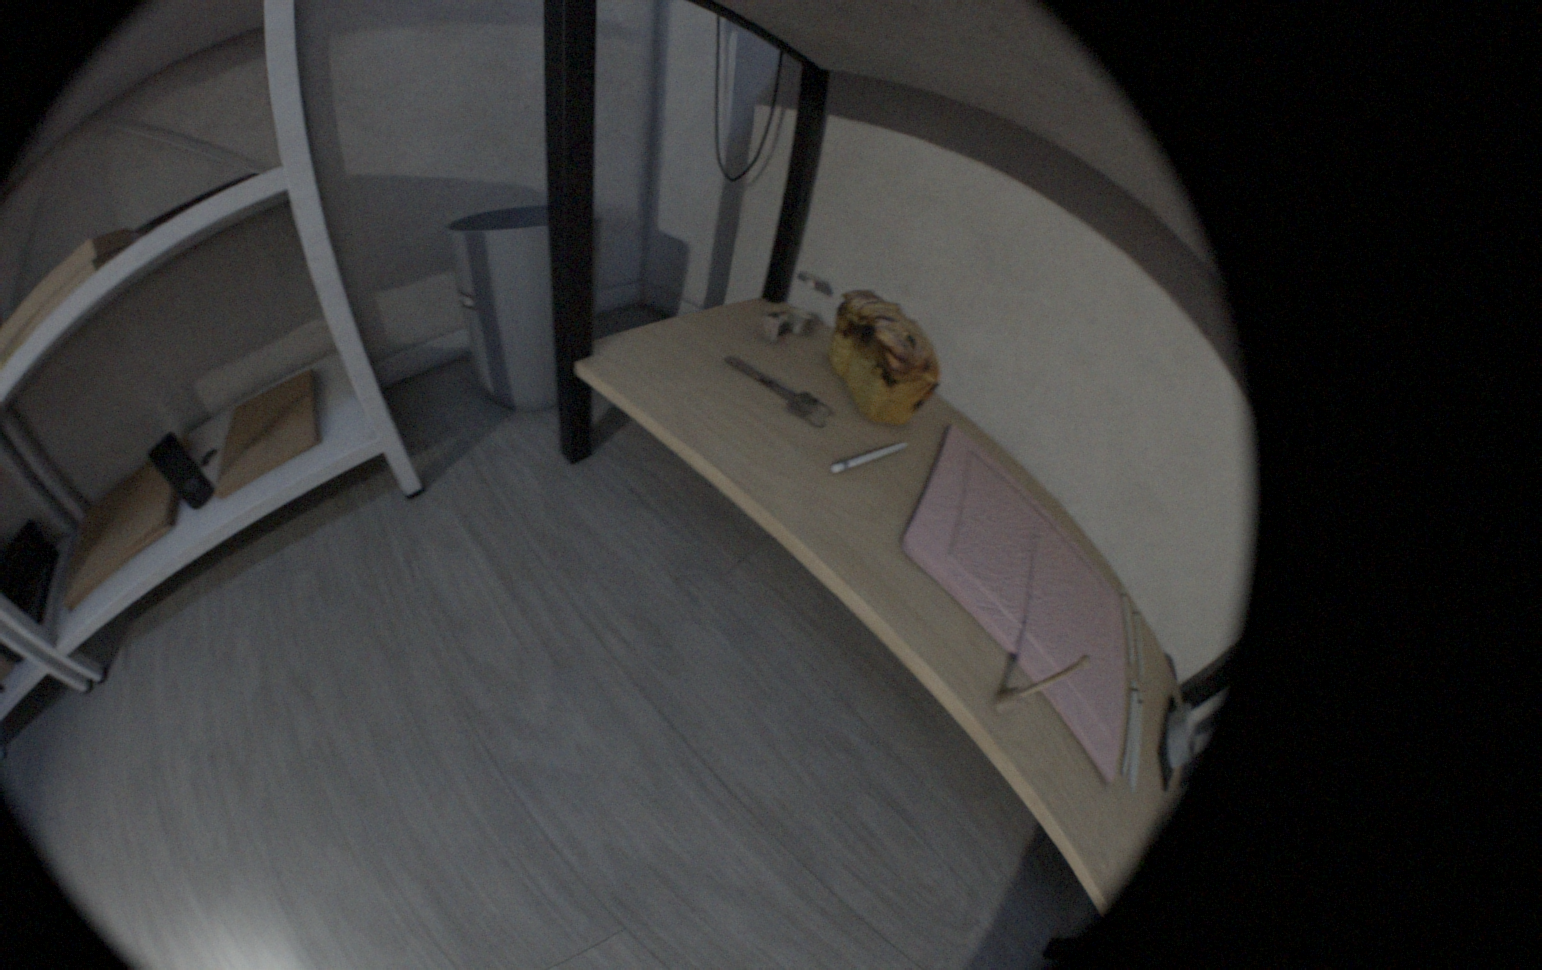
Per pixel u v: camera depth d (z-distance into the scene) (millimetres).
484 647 441
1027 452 403
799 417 433
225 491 408
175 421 496
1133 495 197
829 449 396
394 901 217
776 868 252
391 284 681
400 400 783
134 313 316
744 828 291
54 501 277
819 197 539
